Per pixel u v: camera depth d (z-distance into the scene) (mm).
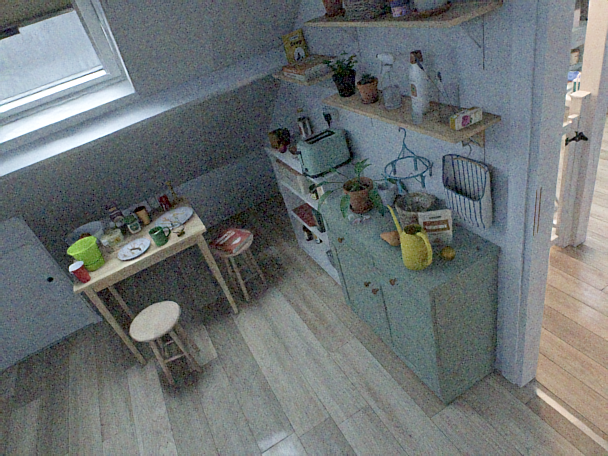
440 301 1597
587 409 1796
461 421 1897
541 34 1082
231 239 2803
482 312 1776
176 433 2236
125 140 2479
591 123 2129
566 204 2397
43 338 3112
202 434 2190
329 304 2735
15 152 1999
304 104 2647
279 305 2853
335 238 2207
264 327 2718
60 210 2919
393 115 1552
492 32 1208
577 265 2460
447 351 1778
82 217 3244
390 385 2140
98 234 2556
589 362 1964
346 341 2448
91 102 2026
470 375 1969
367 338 2426
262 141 3748
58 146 2045
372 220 1982
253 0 1893
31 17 1514
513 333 1784
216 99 2584
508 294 1690
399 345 2123
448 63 1414
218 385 2428
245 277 3212
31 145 2020
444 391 1917
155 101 2180
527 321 1695
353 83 1845
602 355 1975
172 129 2655
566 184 2309
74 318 3159
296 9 2129
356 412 2069
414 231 1637
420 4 1181
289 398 2233
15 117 1933
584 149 2229
